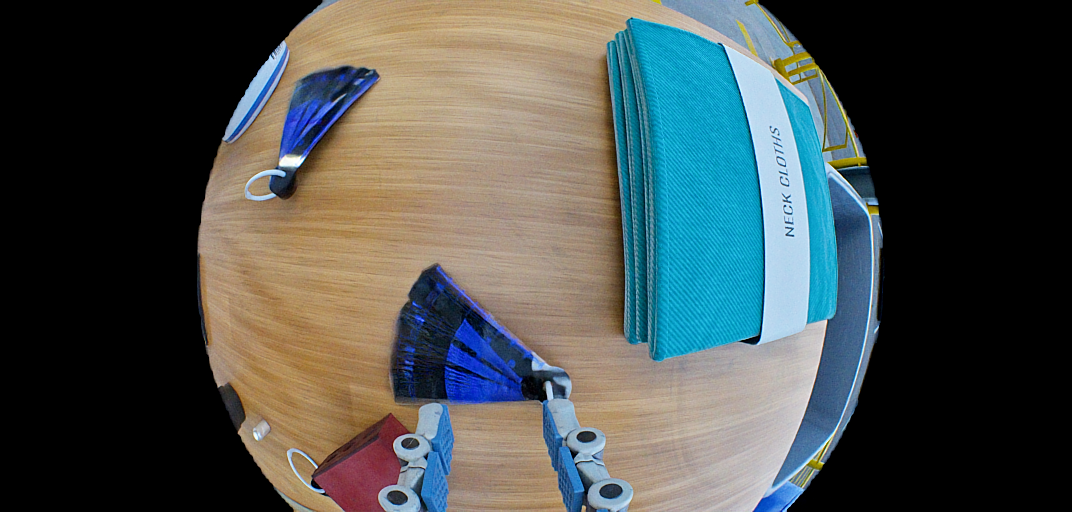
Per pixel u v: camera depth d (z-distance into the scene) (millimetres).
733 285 172
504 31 204
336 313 192
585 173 217
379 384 198
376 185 195
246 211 173
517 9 204
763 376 252
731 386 244
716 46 168
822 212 190
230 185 165
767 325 175
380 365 198
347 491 135
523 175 210
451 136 202
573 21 212
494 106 205
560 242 215
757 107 172
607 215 220
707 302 167
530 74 208
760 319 177
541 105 210
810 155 188
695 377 236
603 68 217
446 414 143
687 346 166
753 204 173
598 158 218
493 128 206
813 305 190
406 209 199
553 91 211
